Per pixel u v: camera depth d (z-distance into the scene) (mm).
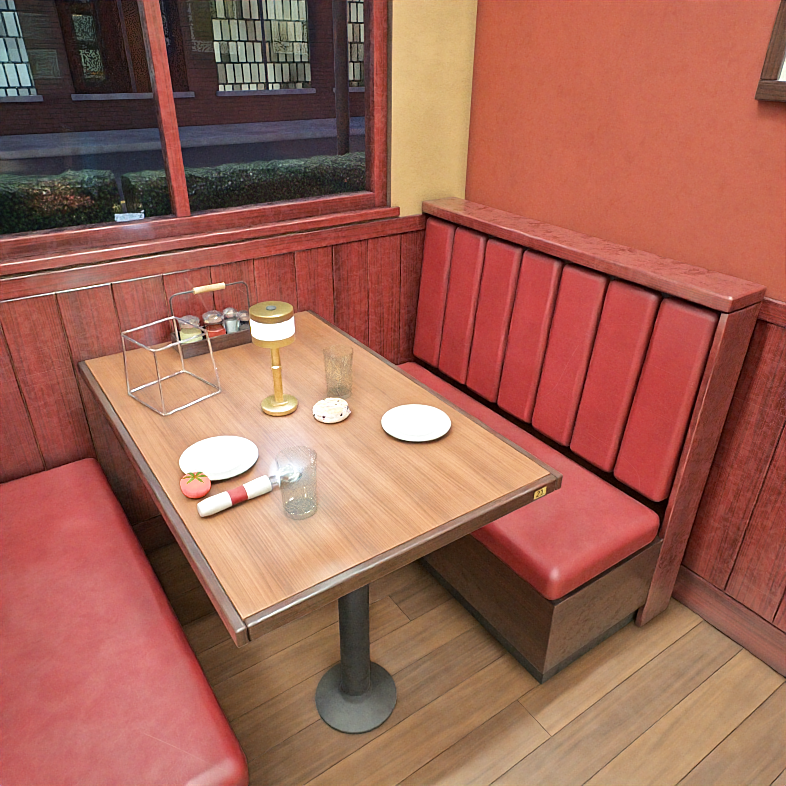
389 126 2078
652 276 1574
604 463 1830
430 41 2025
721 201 1593
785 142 1442
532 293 1928
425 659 1837
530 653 1701
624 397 1732
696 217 1656
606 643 1895
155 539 2188
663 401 1635
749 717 1698
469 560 1827
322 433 1491
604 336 1744
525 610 1667
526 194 2109
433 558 1999
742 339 1538
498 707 1710
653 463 1695
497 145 2157
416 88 2064
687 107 1600
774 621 1781
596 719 1685
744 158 1522
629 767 1577
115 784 1081
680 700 1737
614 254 1707
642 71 1671
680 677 1800
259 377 1732
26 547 1571
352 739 1627
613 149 1800
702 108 1571
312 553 1144
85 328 1773
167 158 1755
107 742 1144
